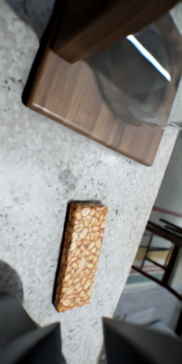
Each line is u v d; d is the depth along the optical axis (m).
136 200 0.255
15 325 0.117
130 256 0.274
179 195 1.990
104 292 0.260
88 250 0.207
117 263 0.262
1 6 0.133
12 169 0.160
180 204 2.040
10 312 0.127
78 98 0.162
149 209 0.275
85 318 0.251
